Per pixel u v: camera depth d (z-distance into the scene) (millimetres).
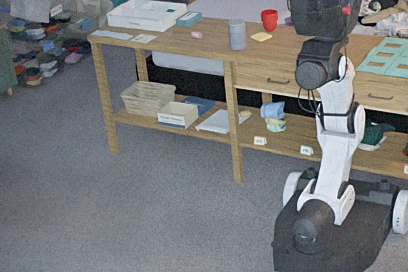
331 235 3426
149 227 3954
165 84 4574
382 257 3562
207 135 4225
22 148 4827
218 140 4190
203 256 3702
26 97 5479
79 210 4156
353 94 3448
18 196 4342
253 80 3881
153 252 3769
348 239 3423
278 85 3817
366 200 3652
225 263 3640
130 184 4332
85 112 5176
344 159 3480
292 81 3764
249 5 4926
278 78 3798
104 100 4474
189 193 4191
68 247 3875
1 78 5367
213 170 4372
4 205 4275
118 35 4242
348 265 3327
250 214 3964
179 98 4657
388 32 4235
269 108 4120
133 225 3984
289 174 4255
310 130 4157
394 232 3714
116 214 4087
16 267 3776
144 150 4650
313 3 3219
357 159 3856
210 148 4590
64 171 4530
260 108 4500
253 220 3916
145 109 4478
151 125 4397
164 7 4414
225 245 3760
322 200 3374
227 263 3638
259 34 4029
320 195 3422
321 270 3331
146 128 4891
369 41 3832
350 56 3700
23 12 5418
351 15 3085
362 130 3492
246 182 4229
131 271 3659
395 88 3498
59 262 3776
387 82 3482
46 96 5460
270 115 4111
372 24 4431
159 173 4403
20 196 4340
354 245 3382
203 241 3805
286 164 4348
